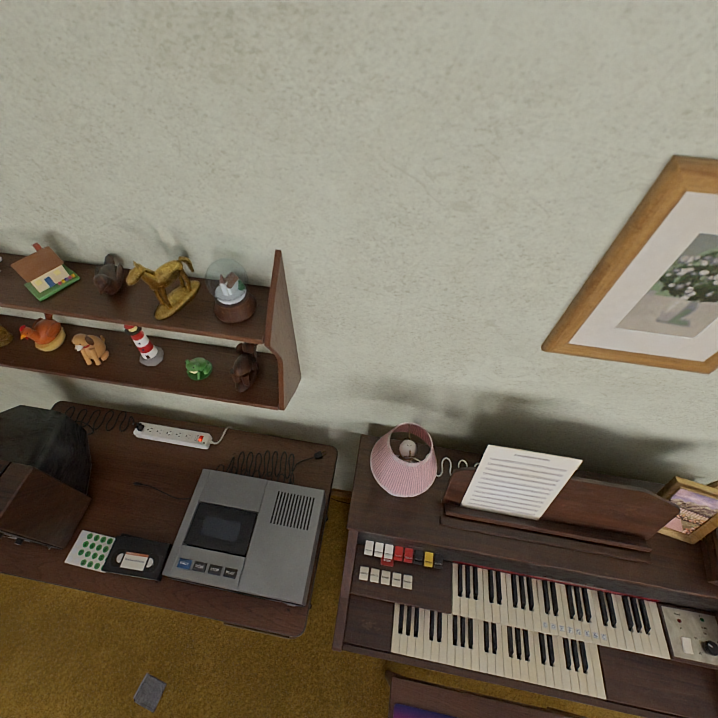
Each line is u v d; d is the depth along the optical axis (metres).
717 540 1.065
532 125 0.534
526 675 1.103
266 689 1.640
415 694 1.270
